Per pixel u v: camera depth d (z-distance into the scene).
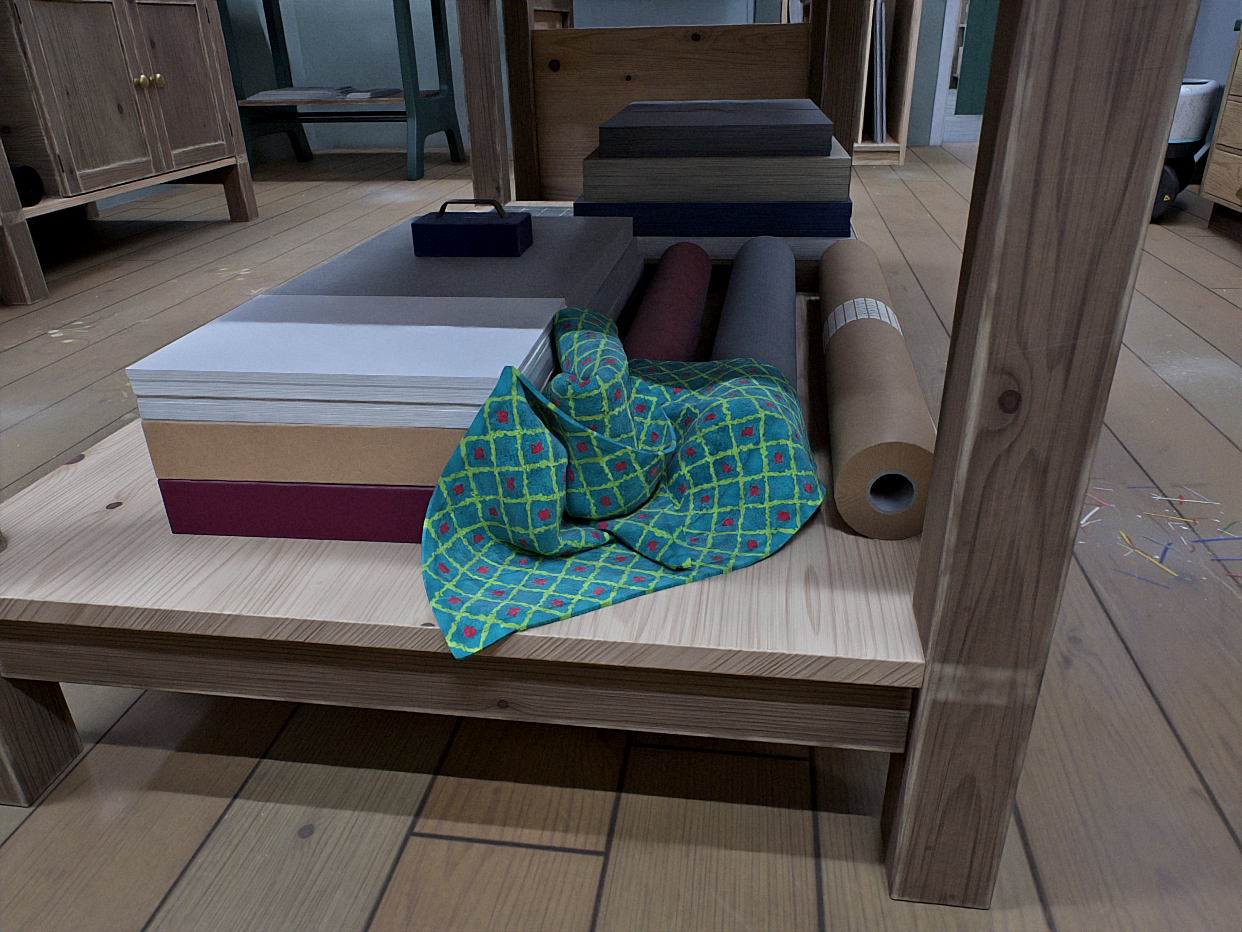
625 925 0.642
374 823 0.730
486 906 0.659
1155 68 0.402
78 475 0.835
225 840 0.718
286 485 0.698
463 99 4.782
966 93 5.789
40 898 0.674
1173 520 1.137
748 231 1.365
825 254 1.268
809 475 0.701
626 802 0.744
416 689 0.659
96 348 1.869
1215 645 0.911
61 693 0.782
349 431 0.672
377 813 0.739
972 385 0.479
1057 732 0.805
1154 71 0.402
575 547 0.672
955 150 4.352
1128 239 0.435
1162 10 0.392
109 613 0.647
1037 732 0.806
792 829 0.715
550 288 0.930
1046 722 0.817
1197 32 3.840
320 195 3.573
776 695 0.613
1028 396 0.476
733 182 1.352
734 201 1.361
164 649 0.677
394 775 0.777
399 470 0.682
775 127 1.335
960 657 0.554
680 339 0.941
